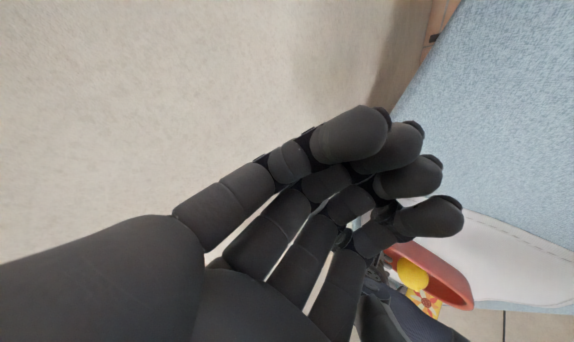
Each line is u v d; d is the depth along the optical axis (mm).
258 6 89
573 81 63
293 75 131
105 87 57
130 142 70
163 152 82
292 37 116
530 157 93
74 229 63
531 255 135
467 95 98
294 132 157
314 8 120
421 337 108
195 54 76
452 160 136
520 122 87
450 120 116
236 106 104
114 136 64
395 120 151
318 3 121
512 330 446
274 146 144
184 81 78
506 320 468
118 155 68
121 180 71
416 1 321
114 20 52
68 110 52
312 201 58
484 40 76
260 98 116
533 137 86
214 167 108
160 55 66
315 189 55
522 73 73
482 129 104
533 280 150
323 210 64
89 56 51
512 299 193
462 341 100
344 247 61
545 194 99
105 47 53
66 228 61
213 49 82
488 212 141
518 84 77
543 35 61
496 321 477
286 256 51
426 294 353
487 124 100
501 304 219
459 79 95
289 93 135
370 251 57
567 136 75
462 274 234
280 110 134
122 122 65
